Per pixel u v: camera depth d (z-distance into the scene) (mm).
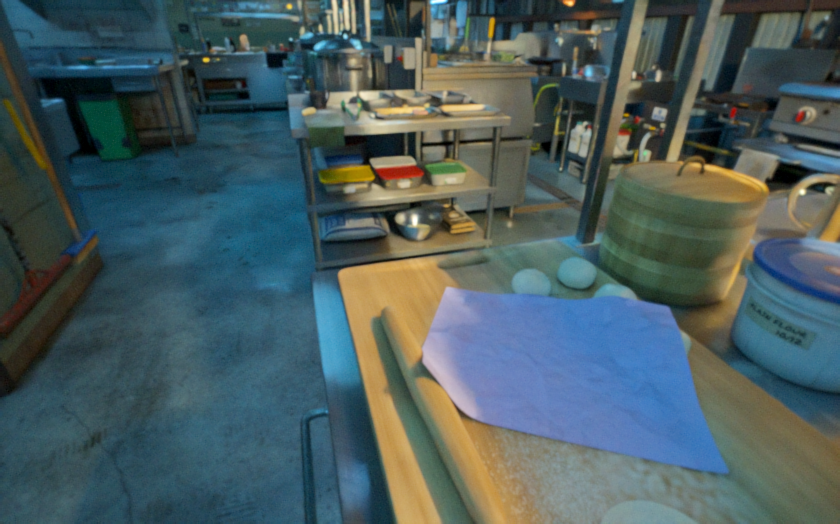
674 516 310
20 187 1764
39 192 1888
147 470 1277
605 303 517
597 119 3438
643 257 602
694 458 352
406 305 550
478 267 639
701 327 559
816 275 453
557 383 427
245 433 1396
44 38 4227
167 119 4263
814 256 491
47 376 1622
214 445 1355
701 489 330
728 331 552
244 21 9042
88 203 3250
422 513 312
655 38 4297
